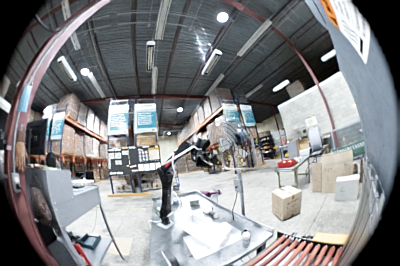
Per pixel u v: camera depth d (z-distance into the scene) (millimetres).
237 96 7719
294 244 201
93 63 3609
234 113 6879
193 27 3204
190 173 9516
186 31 3707
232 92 7730
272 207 1476
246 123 7038
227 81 7952
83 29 1677
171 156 709
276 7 2058
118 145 5562
